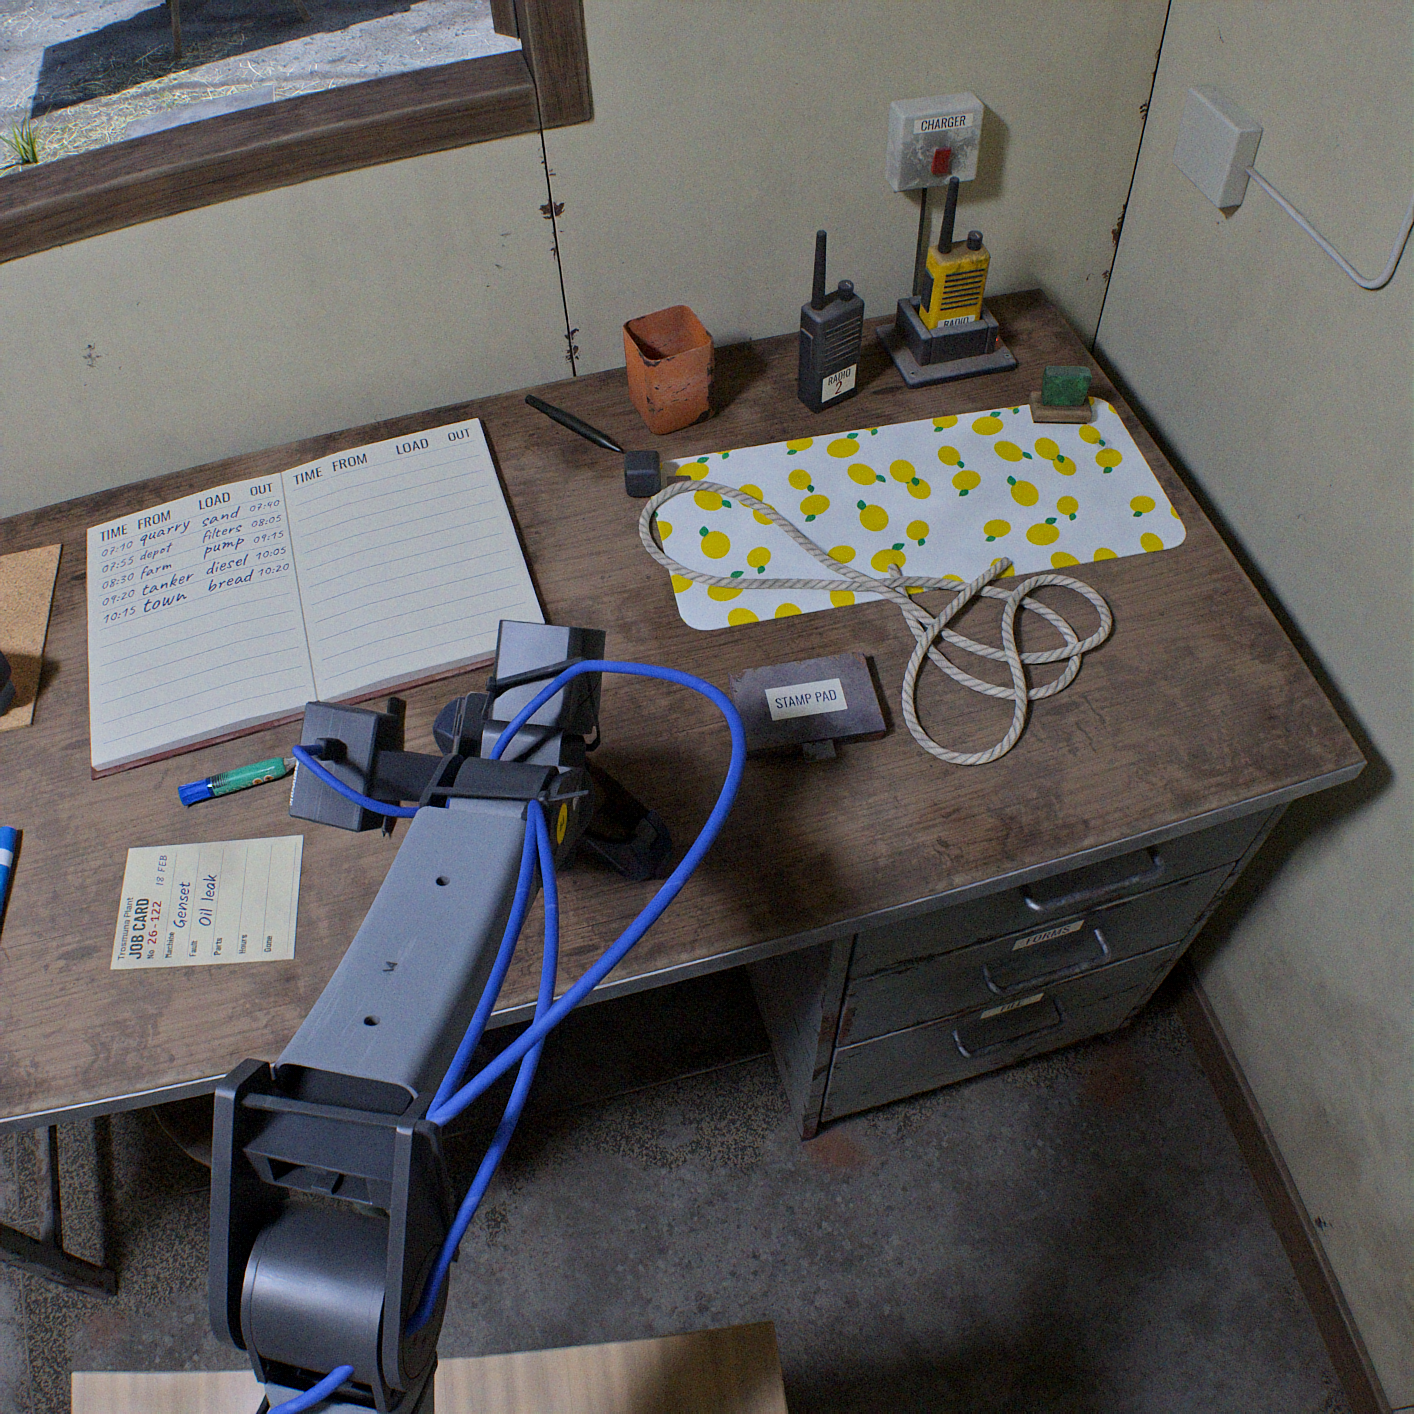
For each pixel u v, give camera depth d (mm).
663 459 1167
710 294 1228
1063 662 1008
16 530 1161
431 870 554
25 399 1094
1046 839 912
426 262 1111
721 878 907
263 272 1069
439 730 898
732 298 1239
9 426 1112
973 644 1012
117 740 987
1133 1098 1517
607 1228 1458
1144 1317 1352
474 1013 509
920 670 1009
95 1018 856
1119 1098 1519
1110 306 1358
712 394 1170
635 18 971
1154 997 1597
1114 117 1164
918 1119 1521
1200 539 1081
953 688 997
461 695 1015
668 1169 1500
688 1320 1388
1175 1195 1438
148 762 985
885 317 1280
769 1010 1511
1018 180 1203
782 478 1143
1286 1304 1341
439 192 1056
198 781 961
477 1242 1452
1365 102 859
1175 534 1084
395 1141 414
